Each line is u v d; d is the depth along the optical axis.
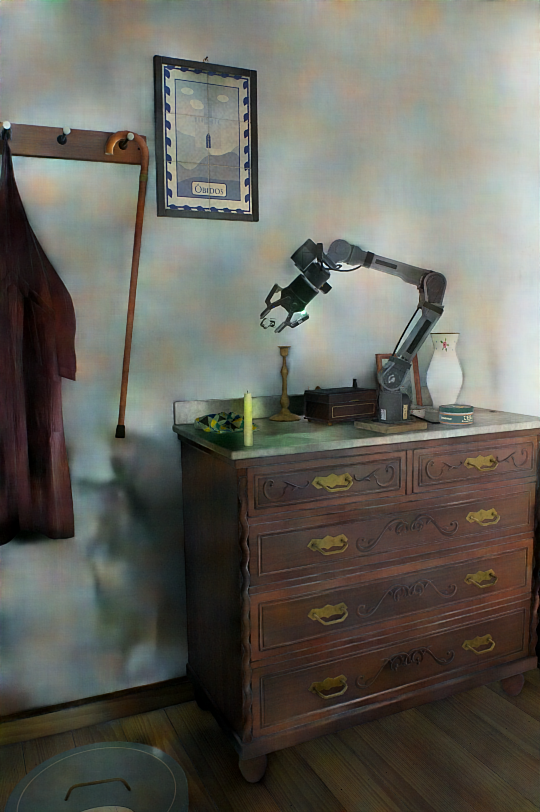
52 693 1.939
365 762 1.800
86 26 1.799
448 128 2.347
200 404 2.007
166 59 1.882
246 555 1.603
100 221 1.870
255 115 2.014
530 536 2.033
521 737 1.890
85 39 1.801
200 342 2.032
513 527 1.993
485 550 1.958
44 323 1.716
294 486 1.654
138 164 1.885
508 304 2.544
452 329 2.439
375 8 2.176
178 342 2.002
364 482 1.745
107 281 1.895
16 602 1.871
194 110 1.937
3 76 1.723
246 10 1.989
